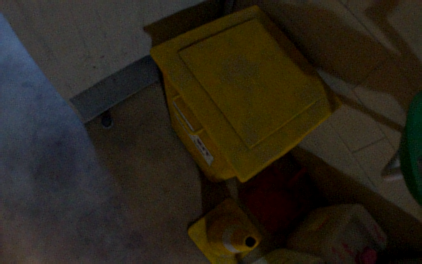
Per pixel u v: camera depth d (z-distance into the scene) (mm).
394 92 658
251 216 1209
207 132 703
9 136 1151
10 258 945
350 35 695
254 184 1264
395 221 877
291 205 1252
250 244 877
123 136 1253
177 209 1172
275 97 755
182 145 1283
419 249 797
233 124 705
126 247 1075
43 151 1160
